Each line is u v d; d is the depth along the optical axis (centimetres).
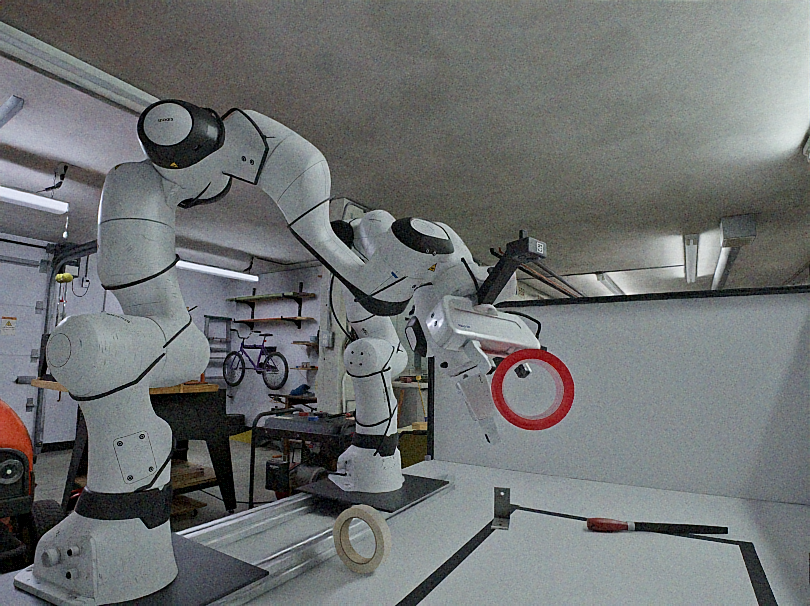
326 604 66.2
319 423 246.9
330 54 178.3
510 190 320.9
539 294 768.3
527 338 70.7
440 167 284.9
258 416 263.6
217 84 198.3
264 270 631.3
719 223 380.9
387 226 104.3
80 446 282.9
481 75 190.4
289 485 258.1
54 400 476.2
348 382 335.2
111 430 58.7
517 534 95.3
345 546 79.5
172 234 69.3
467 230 422.4
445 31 164.3
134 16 155.6
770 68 175.5
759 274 592.5
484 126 233.1
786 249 459.0
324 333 331.4
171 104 62.4
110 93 190.4
